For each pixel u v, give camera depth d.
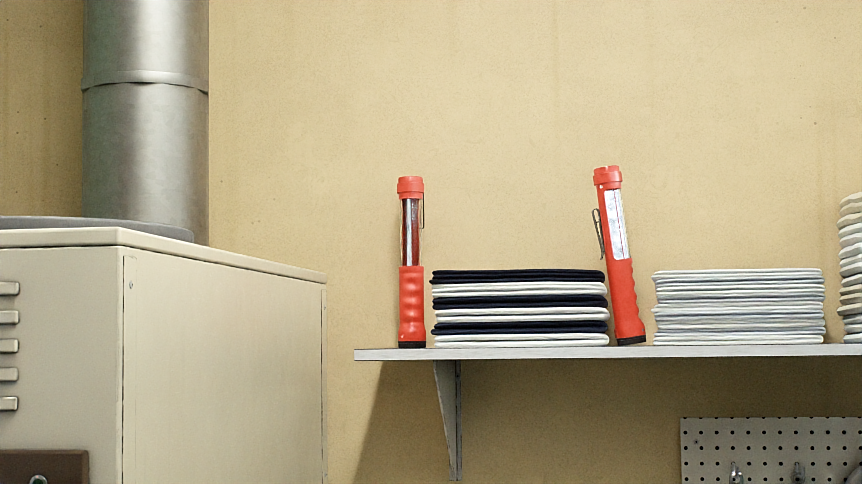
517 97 2.336
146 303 1.470
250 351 1.850
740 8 2.287
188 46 2.119
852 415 2.207
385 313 2.345
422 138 2.358
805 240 2.240
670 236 2.276
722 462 2.213
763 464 2.203
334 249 2.368
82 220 1.480
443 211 2.342
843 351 1.967
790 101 2.262
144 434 1.455
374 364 2.341
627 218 2.290
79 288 1.401
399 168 2.360
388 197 2.359
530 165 2.324
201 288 1.653
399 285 2.270
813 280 2.010
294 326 2.084
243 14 2.428
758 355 1.986
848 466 2.181
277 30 2.415
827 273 2.231
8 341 1.403
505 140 2.334
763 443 2.205
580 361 2.285
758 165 2.262
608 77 2.314
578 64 2.324
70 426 1.392
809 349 1.975
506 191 2.327
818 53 2.260
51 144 2.468
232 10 2.432
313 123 2.392
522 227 2.318
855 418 2.185
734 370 2.243
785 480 2.195
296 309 2.098
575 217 2.305
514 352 2.044
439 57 2.364
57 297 1.405
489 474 2.295
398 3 2.383
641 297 2.276
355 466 2.332
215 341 1.701
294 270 2.088
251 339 1.856
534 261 2.310
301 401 2.115
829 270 2.231
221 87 2.424
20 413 1.401
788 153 2.256
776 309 2.012
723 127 2.276
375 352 2.078
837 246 2.231
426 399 2.322
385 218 2.357
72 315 1.400
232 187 2.406
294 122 2.397
